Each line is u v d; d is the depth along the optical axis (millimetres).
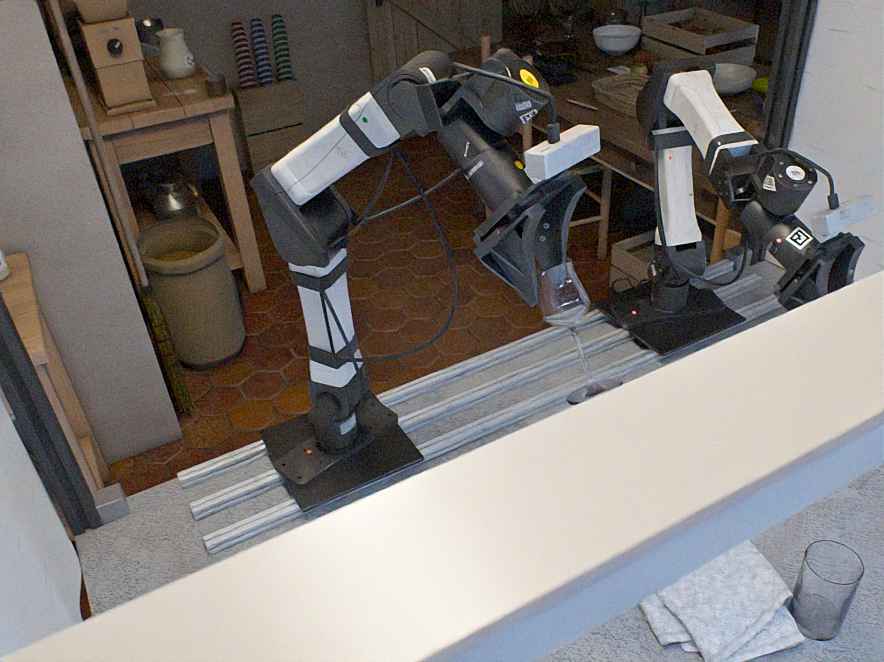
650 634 960
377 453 1204
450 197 4048
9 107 1952
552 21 6662
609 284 3272
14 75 1923
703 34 3050
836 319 177
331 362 1079
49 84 1968
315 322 1060
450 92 809
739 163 1111
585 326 1474
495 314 3164
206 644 120
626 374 1365
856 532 1065
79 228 2174
